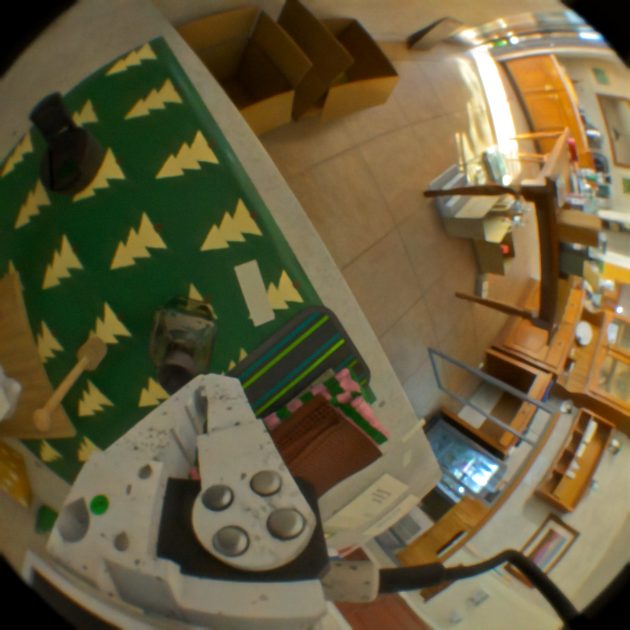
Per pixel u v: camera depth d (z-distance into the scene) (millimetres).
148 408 182
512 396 1890
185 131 136
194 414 83
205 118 138
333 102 623
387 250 1167
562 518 702
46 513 96
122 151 117
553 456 1190
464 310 1644
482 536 1094
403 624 449
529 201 1797
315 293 227
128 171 126
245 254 189
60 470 133
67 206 106
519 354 1805
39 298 109
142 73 92
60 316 125
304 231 206
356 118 892
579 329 1700
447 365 1736
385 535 1325
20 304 93
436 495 1652
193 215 162
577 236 516
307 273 218
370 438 267
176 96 119
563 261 638
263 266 199
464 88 1111
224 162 159
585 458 907
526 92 1292
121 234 139
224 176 163
